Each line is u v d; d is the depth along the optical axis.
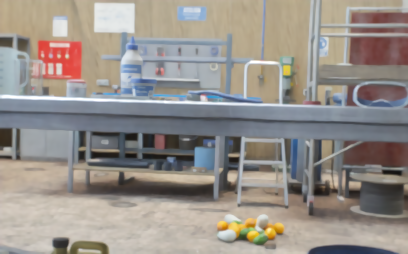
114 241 3.568
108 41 8.340
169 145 8.295
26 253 2.723
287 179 5.691
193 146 7.787
